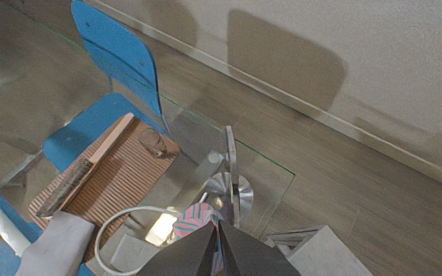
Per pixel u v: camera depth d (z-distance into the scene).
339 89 1.107
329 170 1.218
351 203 1.135
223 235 0.111
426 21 0.710
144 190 0.440
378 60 0.890
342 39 0.909
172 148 0.481
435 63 0.783
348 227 1.084
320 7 0.864
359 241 1.055
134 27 1.796
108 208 0.426
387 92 0.971
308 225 1.093
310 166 1.231
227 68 1.490
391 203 1.130
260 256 0.077
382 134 1.167
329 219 1.103
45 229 0.412
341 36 0.902
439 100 0.871
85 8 0.606
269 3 0.975
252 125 1.361
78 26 0.680
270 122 1.368
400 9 0.725
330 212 1.118
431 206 1.118
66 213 0.417
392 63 0.867
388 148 1.199
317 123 1.356
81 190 0.444
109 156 0.476
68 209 0.427
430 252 1.026
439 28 0.704
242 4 1.058
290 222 1.101
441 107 0.887
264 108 1.417
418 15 0.710
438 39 0.727
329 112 1.269
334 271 0.461
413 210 1.112
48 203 0.398
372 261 1.016
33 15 1.923
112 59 0.698
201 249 0.085
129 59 0.620
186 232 0.388
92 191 0.442
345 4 0.806
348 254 0.474
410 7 0.707
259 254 0.079
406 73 0.865
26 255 0.377
